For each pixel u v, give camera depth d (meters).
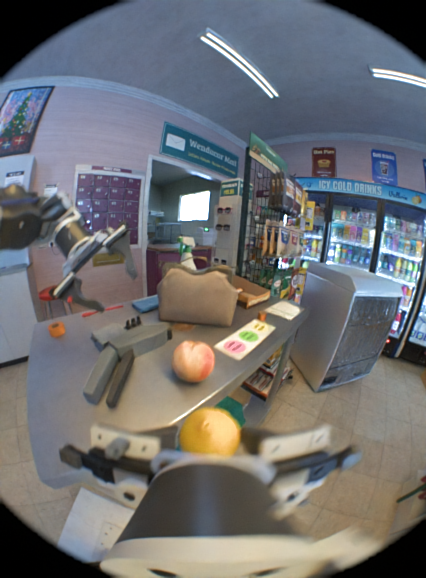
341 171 1.970
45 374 0.216
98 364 0.251
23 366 0.899
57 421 0.145
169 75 0.982
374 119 1.025
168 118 1.680
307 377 1.302
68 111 0.771
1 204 0.088
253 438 0.110
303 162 2.326
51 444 0.106
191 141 2.080
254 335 0.466
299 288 1.240
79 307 1.664
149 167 1.806
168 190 4.907
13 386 0.657
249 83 1.145
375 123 1.088
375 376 1.266
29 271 0.989
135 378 0.280
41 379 0.201
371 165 1.615
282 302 0.719
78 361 0.281
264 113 1.745
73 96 0.687
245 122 2.063
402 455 0.413
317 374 1.180
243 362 0.359
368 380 1.235
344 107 1.097
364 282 0.946
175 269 0.481
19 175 0.638
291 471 0.058
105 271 1.829
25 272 0.886
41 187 0.983
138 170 1.724
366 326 1.033
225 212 1.142
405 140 1.005
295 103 1.364
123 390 0.248
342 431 0.802
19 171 0.620
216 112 1.837
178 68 0.882
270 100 1.420
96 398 0.200
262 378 1.167
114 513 0.154
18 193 0.115
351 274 1.022
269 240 0.874
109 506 0.170
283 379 1.224
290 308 0.661
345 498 0.339
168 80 1.070
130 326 0.375
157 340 0.371
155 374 0.300
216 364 0.348
